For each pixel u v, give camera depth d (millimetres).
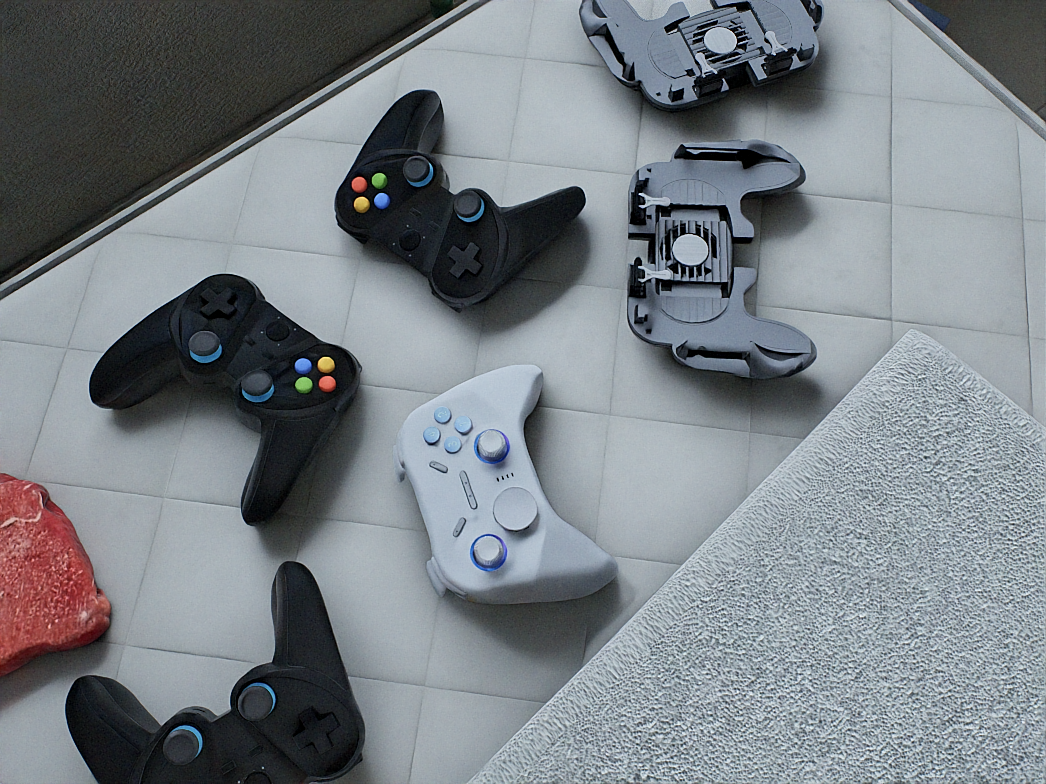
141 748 521
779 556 562
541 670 571
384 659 574
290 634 542
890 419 582
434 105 681
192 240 671
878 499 573
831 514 571
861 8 739
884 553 565
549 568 551
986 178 687
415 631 579
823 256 665
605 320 649
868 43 728
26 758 555
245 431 623
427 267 635
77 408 629
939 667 543
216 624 581
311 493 609
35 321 650
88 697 537
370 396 631
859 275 660
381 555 595
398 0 1334
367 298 656
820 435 586
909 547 566
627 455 617
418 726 561
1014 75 1440
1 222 1189
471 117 706
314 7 1243
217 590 588
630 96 712
